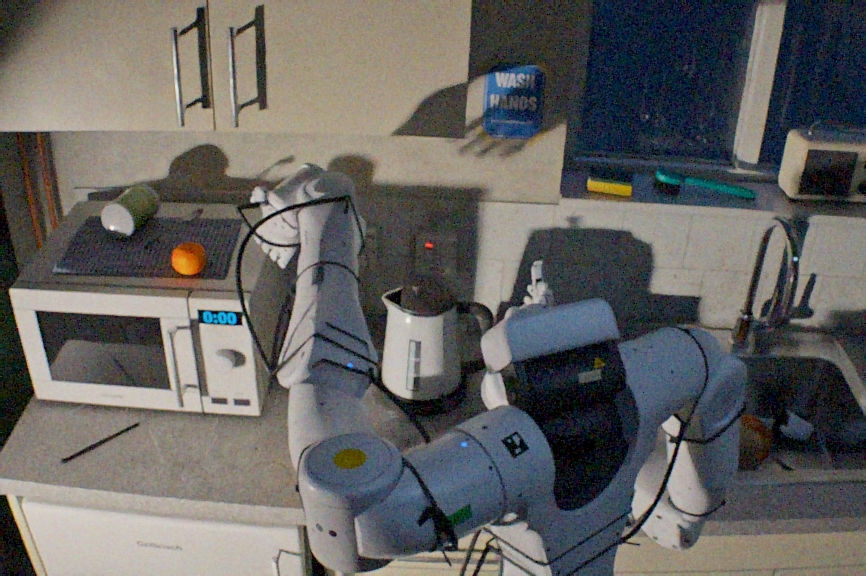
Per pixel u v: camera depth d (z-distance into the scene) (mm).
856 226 1835
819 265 1891
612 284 1935
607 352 876
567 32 1653
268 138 1789
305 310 1060
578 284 1938
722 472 1063
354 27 1351
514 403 864
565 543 892
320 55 1377
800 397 1936
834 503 1493
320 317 1026
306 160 1813
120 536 1539
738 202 1838
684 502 1114
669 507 1153
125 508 1494
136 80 1403
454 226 1874
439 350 1646
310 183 1247
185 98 1419
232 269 1604
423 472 777
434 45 1363
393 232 1886
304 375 989
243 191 1852
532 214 1853
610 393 870
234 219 1763
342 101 1417
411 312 1611
